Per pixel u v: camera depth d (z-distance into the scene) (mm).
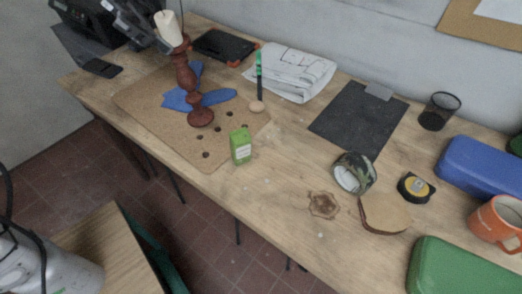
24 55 1456
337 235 634
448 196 697
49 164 1679
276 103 920
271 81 993
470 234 636
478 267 522
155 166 1666
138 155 1720
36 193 1553
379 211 638
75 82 995
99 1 430
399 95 944
